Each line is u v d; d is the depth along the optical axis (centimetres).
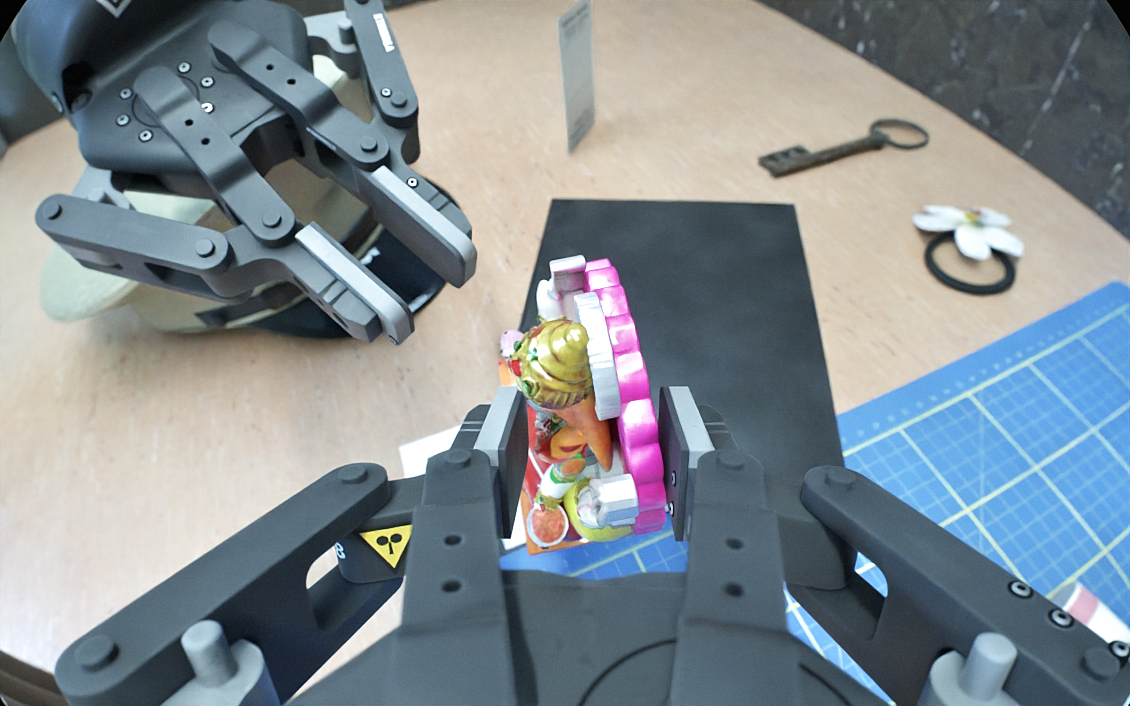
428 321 34.7
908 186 39.8
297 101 15.5
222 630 6.7
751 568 6.9
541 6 66.8
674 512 12.0
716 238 35.8
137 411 32.0
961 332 31.2
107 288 25.1
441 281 36.2
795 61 53.3
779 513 9.7
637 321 31.8
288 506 9.2
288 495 27.9
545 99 51.2
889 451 26.6
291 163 27.2
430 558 7.2
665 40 57.9
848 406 28.8
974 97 43.3
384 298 14.9
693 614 6.2
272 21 16.9
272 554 8.0
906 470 25.9
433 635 5.7
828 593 9.7
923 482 25.5
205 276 14.6
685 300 32.6
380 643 6.7
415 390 31.5
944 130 44.4
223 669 6.6
